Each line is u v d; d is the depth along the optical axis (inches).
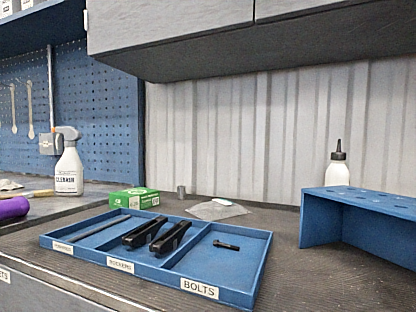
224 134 31.47
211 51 22.17
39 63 43.60
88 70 38.43
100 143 41.26
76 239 16.32
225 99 31.07
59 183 30.17
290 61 24.60
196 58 24.03
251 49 21.61
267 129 28.66
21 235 17.68
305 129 27.26
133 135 35.44
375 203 11.80
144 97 36.58
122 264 12.64
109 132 37.45
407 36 18.71
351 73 24.65
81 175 30.92
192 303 10.35
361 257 14.78
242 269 12.93
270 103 28.63
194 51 22.22
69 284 12.23
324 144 26.31
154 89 35.46
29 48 42.48
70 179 30.03
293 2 15.61
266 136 28.65
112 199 24.79
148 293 11.01
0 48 42.62
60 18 32.08
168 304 10.27
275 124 28.62
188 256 14.36
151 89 35.61
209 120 31.96
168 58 24.12
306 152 27.38
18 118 47.64
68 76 43.51
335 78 25.64
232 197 31.34
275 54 22.74
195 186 33.68
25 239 16.96
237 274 12.43
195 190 33.73
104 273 12.66
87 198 29.64
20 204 21.50
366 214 15.55
